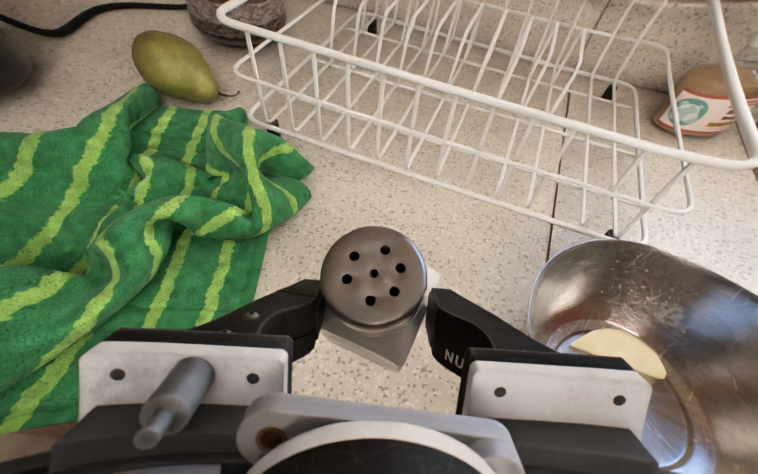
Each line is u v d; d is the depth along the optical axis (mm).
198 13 490
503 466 74
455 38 580
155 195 344
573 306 313
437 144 426
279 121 449
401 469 61
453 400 276
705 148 506
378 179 408
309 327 148
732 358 284
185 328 283
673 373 300
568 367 99
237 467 88
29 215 322
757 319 277
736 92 334
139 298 293
